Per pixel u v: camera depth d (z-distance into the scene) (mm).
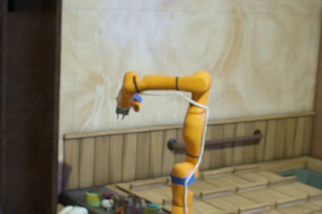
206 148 4235
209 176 4038
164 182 3902
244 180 4033
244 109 4387
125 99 3067
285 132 4639
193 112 2947
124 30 3740
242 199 3661
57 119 572
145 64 3863
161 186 3821
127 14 3733
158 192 3706
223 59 4205
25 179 593
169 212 3425
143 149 3947
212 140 4163
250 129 4434
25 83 577
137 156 3930
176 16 3933
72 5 3524
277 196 3749
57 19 555
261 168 4432
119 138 3833
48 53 570
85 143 3705
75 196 3603
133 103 3133
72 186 3704
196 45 4059
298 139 4730
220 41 4165
